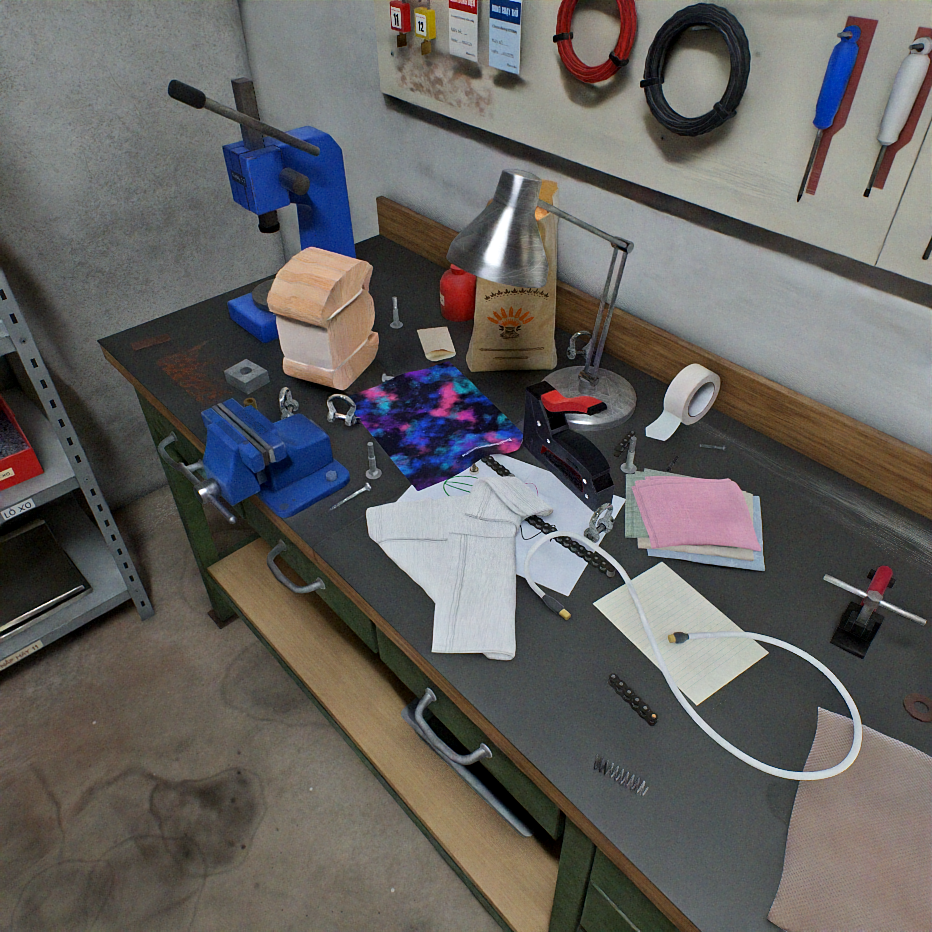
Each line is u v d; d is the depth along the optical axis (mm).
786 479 1191
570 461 1139
